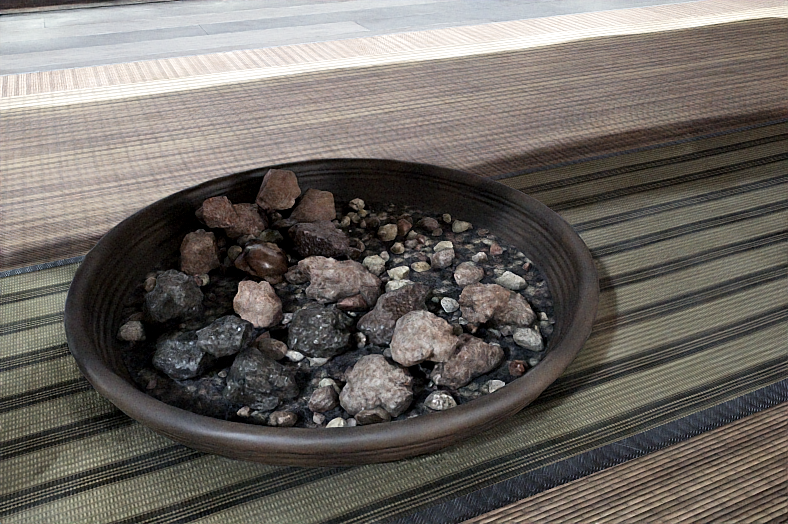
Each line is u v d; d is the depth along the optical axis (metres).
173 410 0.472
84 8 2.023
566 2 2.089
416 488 0.516
